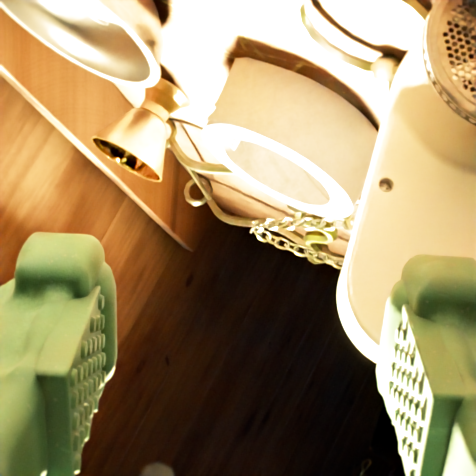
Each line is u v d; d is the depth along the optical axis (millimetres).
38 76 576
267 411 1352
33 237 145
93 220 742
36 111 627
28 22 514
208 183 783
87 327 132
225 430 1219
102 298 143
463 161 288
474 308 138
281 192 535
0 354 125
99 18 520
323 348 1495
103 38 525
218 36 464
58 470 125
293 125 445
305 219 638
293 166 539
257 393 1280
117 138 562
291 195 532
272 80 455
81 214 723
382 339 152
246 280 1085
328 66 428
